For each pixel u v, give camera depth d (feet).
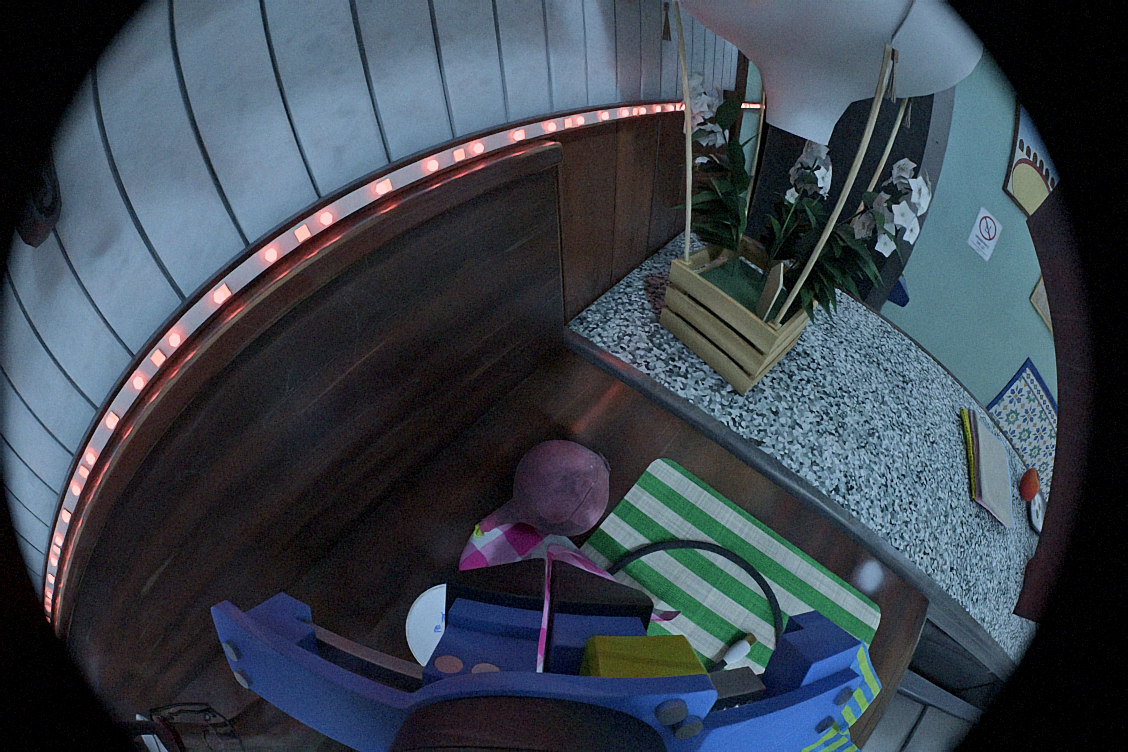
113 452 0.213
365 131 0.429
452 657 0.178
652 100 0.872
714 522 0.805
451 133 0.554
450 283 0.705
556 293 1.029
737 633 0.608
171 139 0.171
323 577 0.763
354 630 0.671
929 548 0.539
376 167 0.489
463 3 0.352
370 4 0.255
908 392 0.934
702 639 0.618
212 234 0.320
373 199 0.485
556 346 1.204
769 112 0.550
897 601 0.497
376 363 0.662
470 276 0.738
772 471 0.862
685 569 0.740
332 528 0.779
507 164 0.587
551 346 1.178
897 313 3.152
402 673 0.187
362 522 0.872
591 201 1.006
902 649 0.378
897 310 3.131
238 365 0.415
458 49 0.428
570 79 0.647
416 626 0.639
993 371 1.785
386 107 0.425
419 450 0.922
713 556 0.749
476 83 0.508
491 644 0.201
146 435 0.265
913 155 0.972
